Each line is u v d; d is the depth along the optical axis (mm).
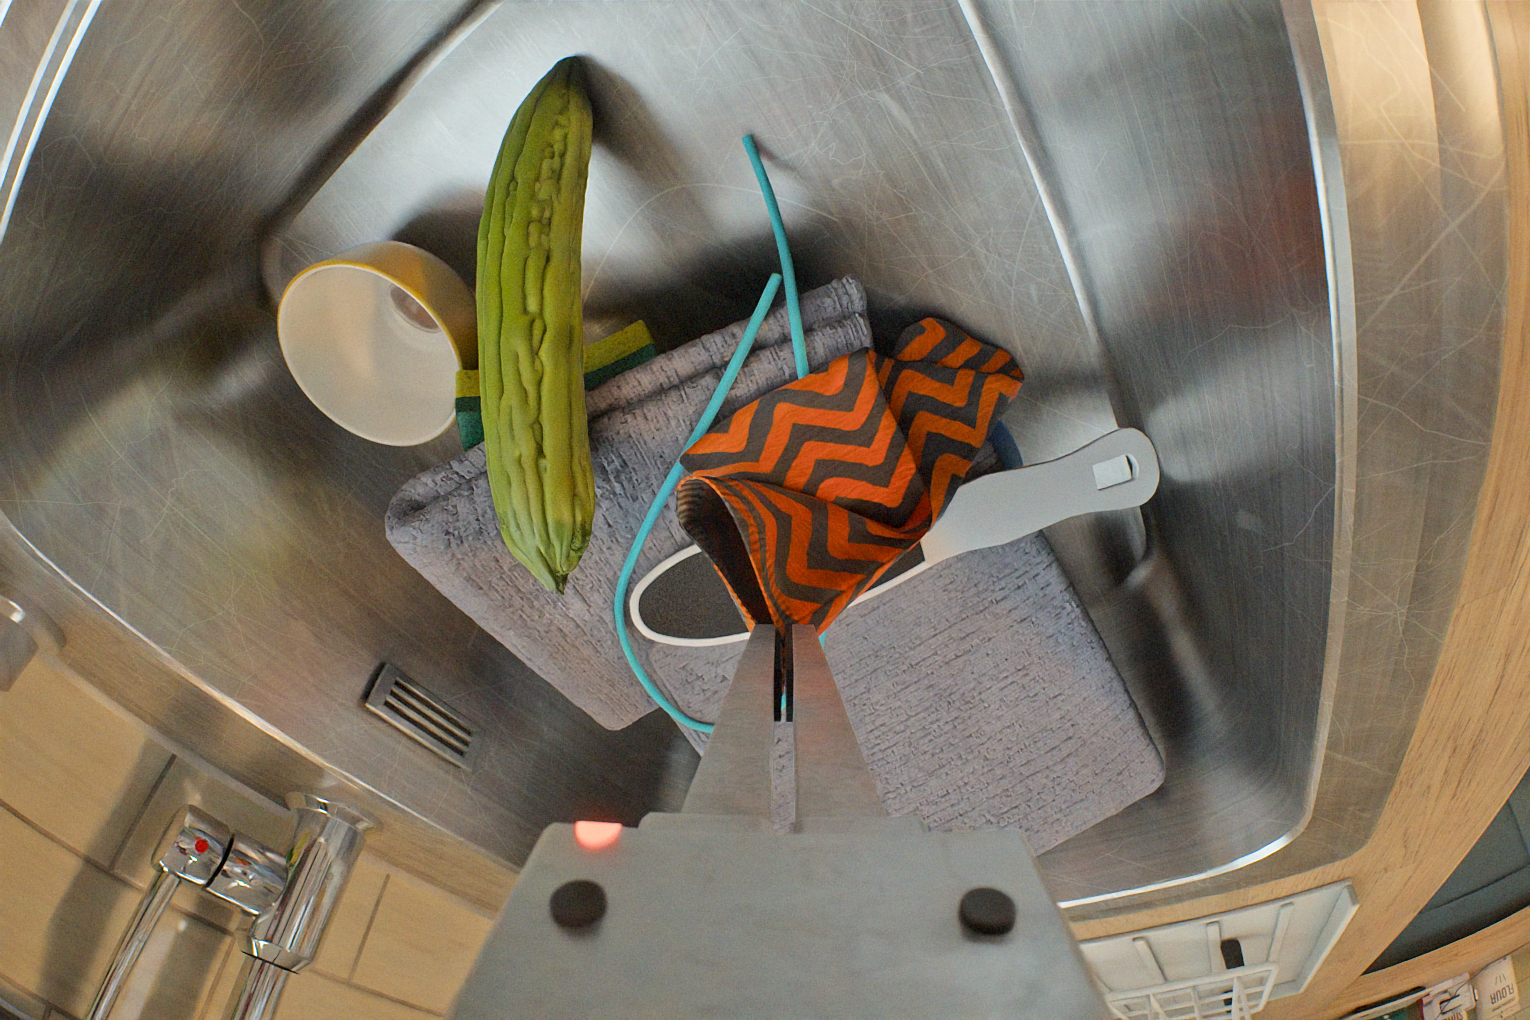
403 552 235
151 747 279
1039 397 303
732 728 132
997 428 298
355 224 273
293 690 264
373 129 244
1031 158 232
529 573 272
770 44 216
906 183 246
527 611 282
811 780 112
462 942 389
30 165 96
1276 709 226
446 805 310
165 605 228
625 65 225
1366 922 362
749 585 230
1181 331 179
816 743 125
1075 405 304
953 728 304
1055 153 214
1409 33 62
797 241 266
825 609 211
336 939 322
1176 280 164
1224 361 156
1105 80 141
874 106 228
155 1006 226
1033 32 168
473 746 327
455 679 340
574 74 216
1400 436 106
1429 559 125
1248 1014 305
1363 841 240
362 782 278
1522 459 106
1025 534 281
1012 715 299
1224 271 132
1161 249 164
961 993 52
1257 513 177
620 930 61
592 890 65
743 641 312
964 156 236
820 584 216
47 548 192
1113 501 279
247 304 284
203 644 237
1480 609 139
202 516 251
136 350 227
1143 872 287
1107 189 182
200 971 253
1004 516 280
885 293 278
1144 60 117
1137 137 142
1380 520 121
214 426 265
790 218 260
